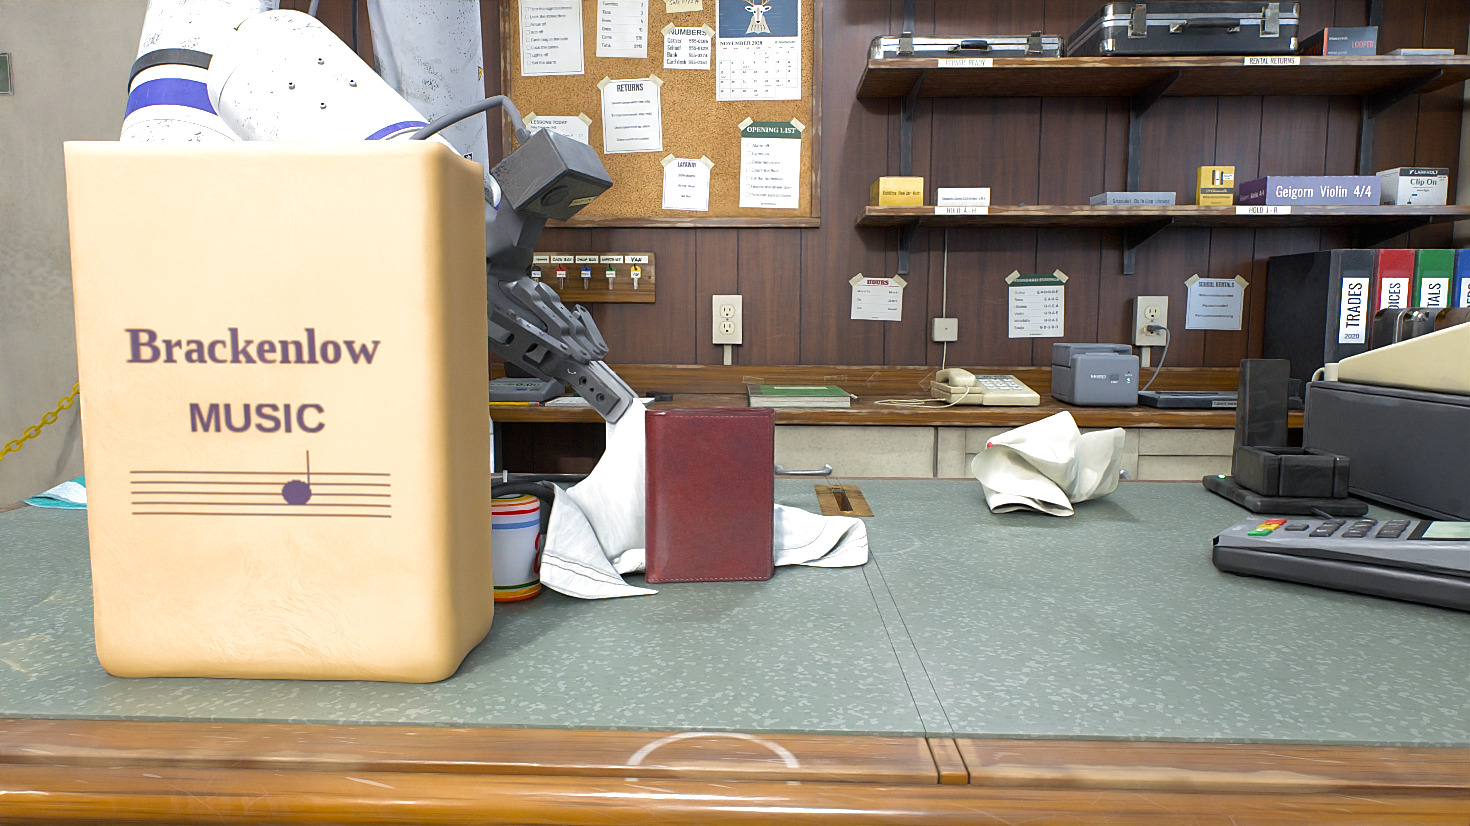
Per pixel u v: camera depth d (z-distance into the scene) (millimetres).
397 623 419
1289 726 382
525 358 586
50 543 681
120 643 424
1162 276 2226
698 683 425
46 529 725
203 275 408
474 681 426
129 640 424
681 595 559
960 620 515
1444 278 1928
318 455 415
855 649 469
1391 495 807
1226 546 602
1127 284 2231
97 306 409
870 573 609
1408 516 791
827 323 2267
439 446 412
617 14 2202
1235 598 557
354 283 406
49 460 2377
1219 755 361
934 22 2191
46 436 2371
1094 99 2192
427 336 406
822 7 2177
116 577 422
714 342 2247
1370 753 363
